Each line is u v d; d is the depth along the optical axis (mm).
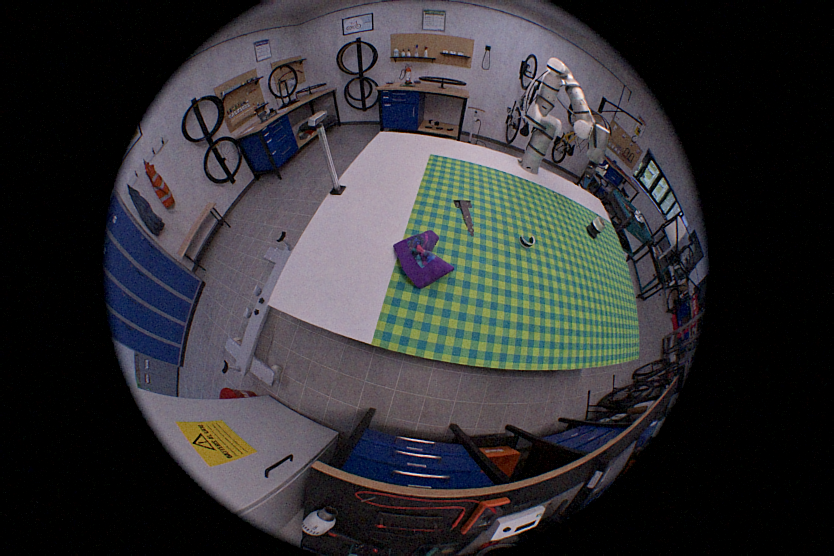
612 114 906
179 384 678
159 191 551
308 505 133
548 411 897
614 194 975
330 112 2751
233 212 1883
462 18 760
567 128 1784
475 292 578
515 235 693
